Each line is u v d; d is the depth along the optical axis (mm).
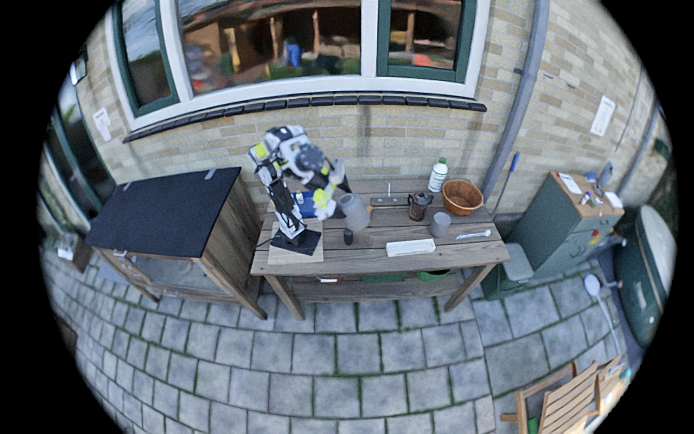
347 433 980
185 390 1022
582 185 1203
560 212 1213
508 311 1497
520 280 1285
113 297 1396
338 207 633
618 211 1018
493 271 1496
